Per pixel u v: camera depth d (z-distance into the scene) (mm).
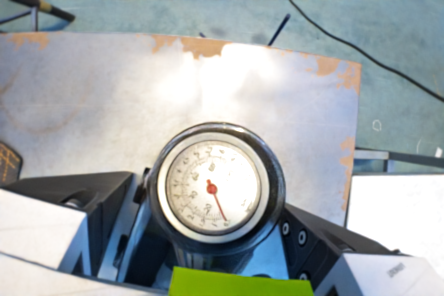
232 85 144
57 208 63
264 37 882
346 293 72
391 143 947
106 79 138
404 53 928
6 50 131
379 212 157
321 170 151
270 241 152
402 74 310
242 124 146
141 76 140
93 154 141
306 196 152
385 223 158
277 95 146
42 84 135
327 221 121
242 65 144
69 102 137
